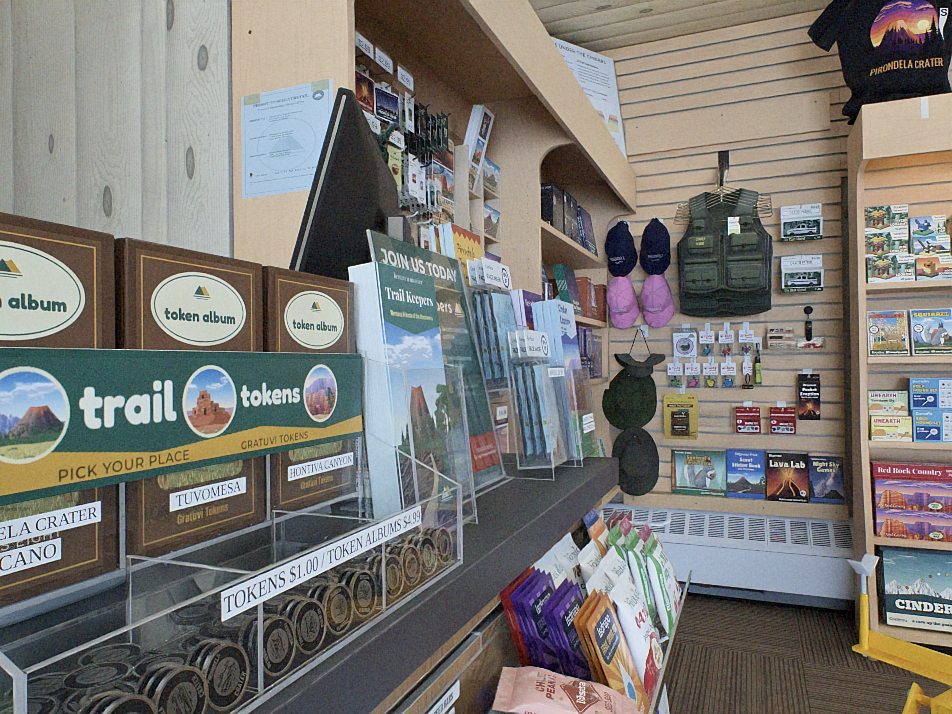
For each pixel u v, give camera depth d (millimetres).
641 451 3242
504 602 595
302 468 439
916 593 2451
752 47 3195
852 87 2595
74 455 291
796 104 3103
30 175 1539
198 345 364
